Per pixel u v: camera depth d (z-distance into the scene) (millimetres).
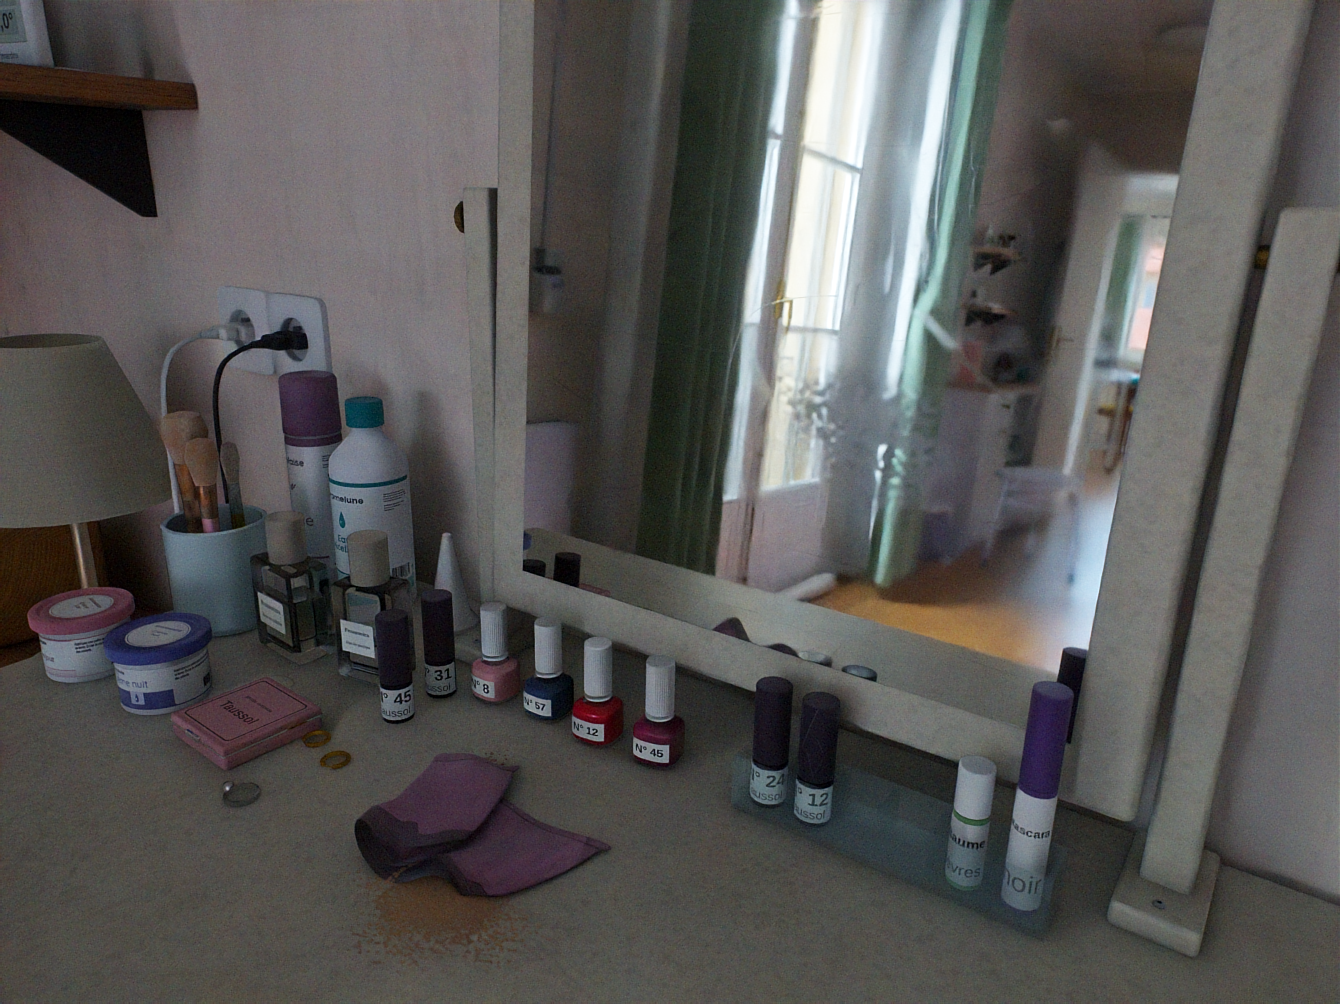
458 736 632
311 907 483
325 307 872
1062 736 453
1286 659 500
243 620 763
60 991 433
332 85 797
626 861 519
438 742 624
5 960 449
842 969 452
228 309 944
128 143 952
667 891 498
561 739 631
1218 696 454
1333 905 503
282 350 911
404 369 834
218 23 859
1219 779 533
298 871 507
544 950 459
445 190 754
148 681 640
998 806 574
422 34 728
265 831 537
